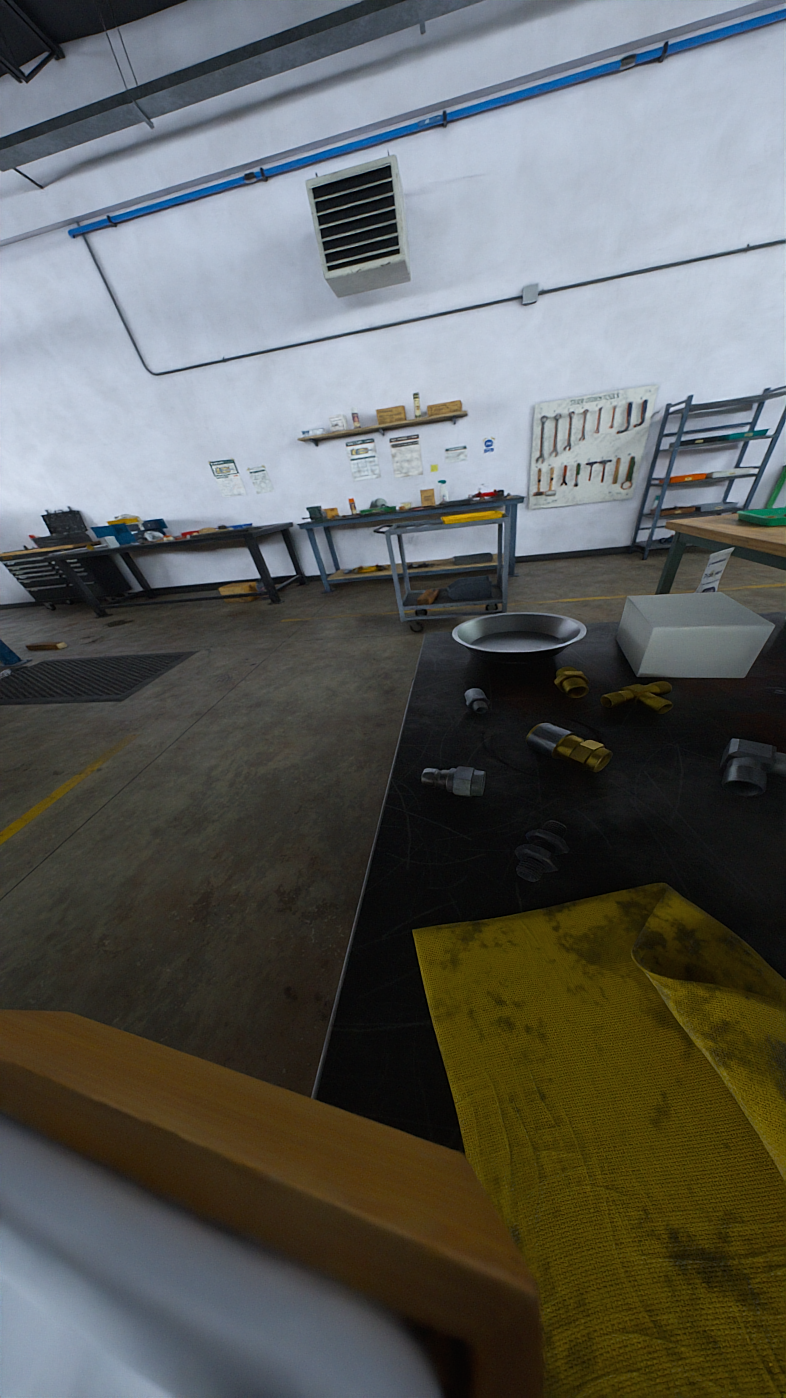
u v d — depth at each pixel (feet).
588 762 0.879
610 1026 0.502
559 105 8.269
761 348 10.442
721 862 0.685
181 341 11.718
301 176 9.309
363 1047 0.514
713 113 8.133
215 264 10.502
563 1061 0.478
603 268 9.778
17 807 5.129
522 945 0.599
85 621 15.069
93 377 12.606
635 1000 0.523
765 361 10.605
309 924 3.247
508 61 7.873
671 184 8.799
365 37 7.410
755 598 8.776
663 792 0.842
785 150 8.338
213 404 12.751
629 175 8.779
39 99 8.836
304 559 16.223
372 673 7.594
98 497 15.370
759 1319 0.323
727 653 1.162
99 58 8.380
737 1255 0.350
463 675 1.460
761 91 7.904
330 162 9.119
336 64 8.112
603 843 0.747
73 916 3.577
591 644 1.573
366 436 12.892
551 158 8.739
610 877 0.684
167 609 15.264
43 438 14.074
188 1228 0.164
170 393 12.673
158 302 11.165
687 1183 0.388
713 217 9.049
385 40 7.865
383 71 8.107
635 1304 0.335
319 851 3.907
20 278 11.142
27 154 8.809
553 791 0.882
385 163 7.969
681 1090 0.444
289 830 4.205
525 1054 0.488
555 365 11.144
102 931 3.410
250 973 2.959
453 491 13.760
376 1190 0.177
